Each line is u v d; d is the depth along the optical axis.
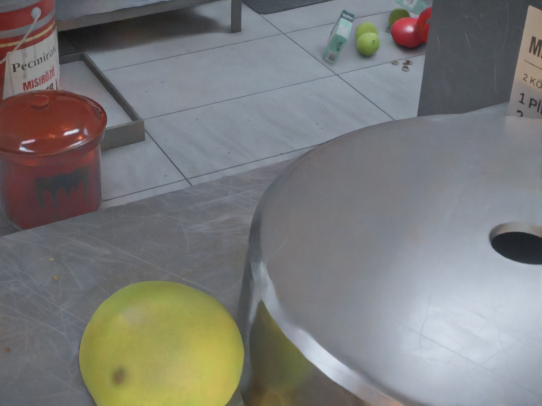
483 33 1.098
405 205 0.441
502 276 0.399
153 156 2.298
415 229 0.425
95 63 2.704
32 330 0.469
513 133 0.496
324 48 2.796
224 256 0.519
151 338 0.375
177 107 2.498
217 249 0.524
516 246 0.509
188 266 0.512
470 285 0.394
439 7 1.159
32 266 0.511
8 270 0.508
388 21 2.887
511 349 0.362
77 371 0.446
